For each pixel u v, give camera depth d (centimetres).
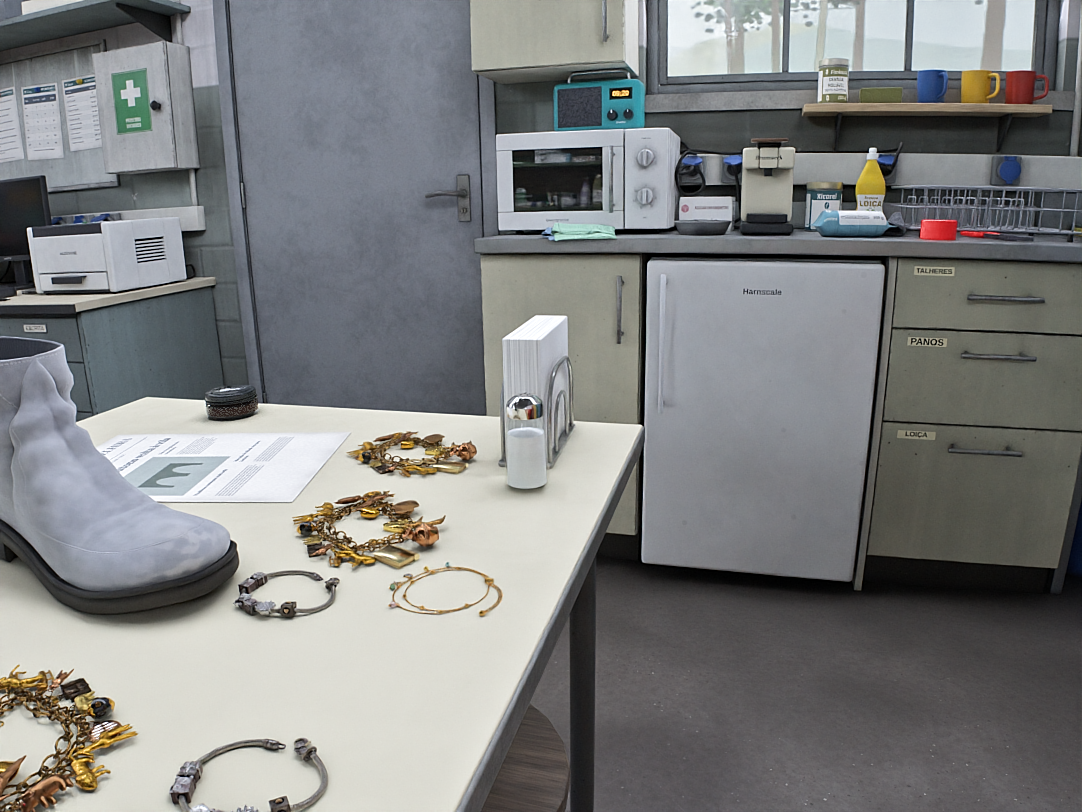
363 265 268.9
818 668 162.9
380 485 71.2
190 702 39.8
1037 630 171.5
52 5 243.4
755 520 193.2
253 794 33.3
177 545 48.5
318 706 39.6
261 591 51.8
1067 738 134.8
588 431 86.1
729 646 172.8
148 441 85.5
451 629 46.9
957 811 120.3
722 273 178.6
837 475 184.2
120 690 40.6
